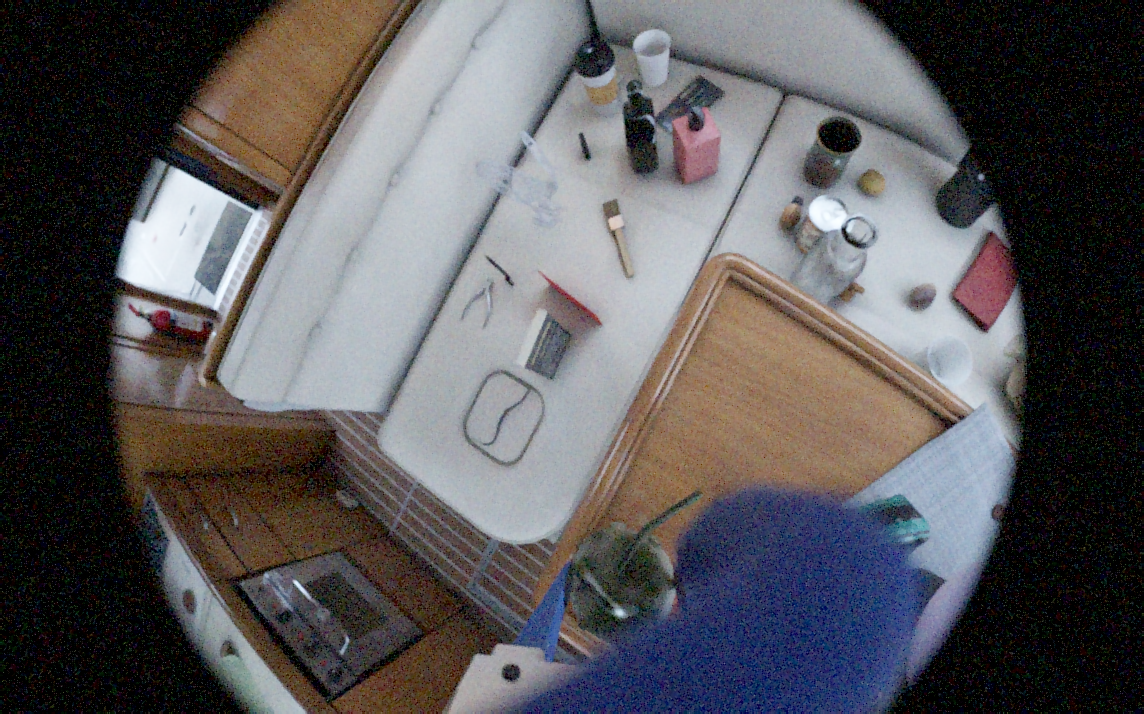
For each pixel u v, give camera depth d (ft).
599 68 2.708
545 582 1.930
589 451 2.853
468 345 3.235
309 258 2.235
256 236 7.536
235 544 3.810
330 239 2.286
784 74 2.774
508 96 2.966
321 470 6.141
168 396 4.229
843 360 1.750
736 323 1.906
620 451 1.920
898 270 2.438
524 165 3.362
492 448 3.118
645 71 2.989
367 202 2.375
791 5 2.215
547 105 3.467
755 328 1.878
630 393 2.862
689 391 1.921
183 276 8.223
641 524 1.893
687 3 2.625
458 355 3.250
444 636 4.387
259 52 1.751
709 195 2.875
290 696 2.802
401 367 3.412
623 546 0.785
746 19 2.506
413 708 3.287
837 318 1.739
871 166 2.577
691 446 1.883
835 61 2.402
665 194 2.968
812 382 1.775
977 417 1.492
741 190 2.854
